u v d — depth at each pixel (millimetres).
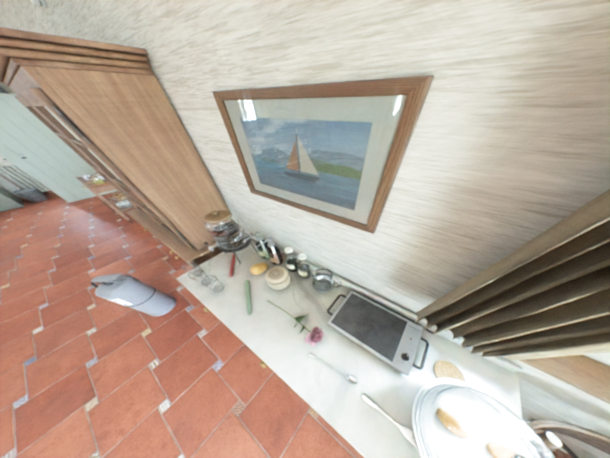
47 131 2855
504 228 378
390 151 389
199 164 930
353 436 529
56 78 523
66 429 1018
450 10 239
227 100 563
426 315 546
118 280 1187
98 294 1178
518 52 232
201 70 547
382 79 312
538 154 282
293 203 731
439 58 272
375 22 284
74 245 2360
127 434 1001
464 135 315
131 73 624
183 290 1770
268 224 1047
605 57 204
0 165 3221
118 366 1261
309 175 584
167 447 960
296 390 615
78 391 1153
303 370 661
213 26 434
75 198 3427
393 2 261
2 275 1953
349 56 329
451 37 253
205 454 940
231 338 1403
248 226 1264
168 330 1458
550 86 236
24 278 1916
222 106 582
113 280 1185
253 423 1029
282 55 392
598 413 589
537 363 560
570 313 314
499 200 350
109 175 1012
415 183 418
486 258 444
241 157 717
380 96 339
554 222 326
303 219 796
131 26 587
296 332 771
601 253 243
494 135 294
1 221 2875
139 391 1149
